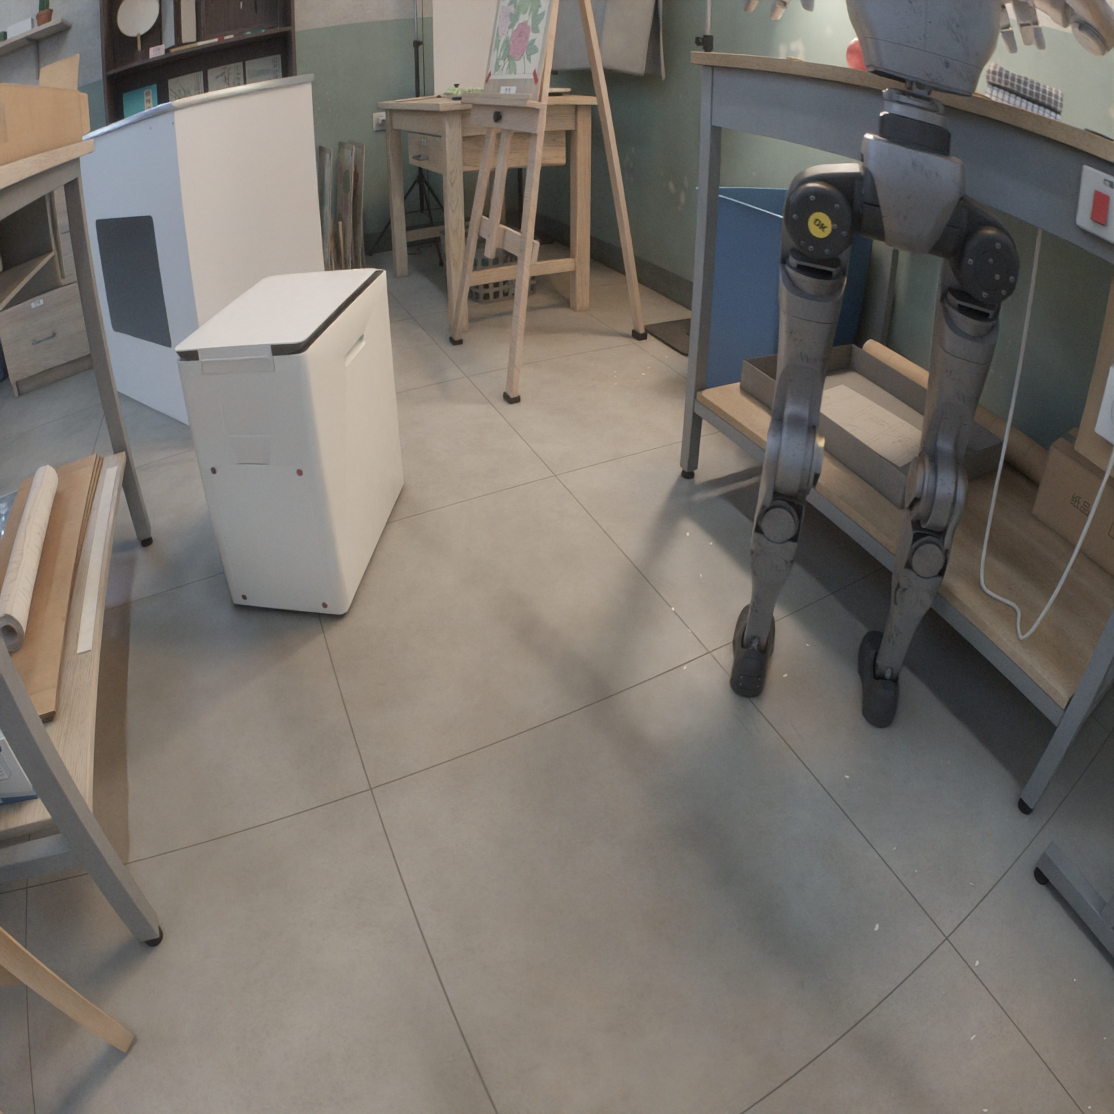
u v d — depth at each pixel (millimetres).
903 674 1108
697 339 1438
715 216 1311
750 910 800
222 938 752
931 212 665
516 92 1695
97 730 1002
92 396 2147
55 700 732
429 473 1635
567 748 1021
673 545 1410
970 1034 608
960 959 693
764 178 2020
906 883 799
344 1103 606
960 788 908
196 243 1541
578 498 1546
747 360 1482
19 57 2004
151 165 1483
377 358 1335
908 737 999
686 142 2321
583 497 1549
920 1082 578
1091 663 712
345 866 857
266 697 1088
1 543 1000
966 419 824
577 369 2107
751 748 1008
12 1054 542
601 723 1058
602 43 2136
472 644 1195
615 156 1955
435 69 2652
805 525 1463
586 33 1745
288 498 1120
